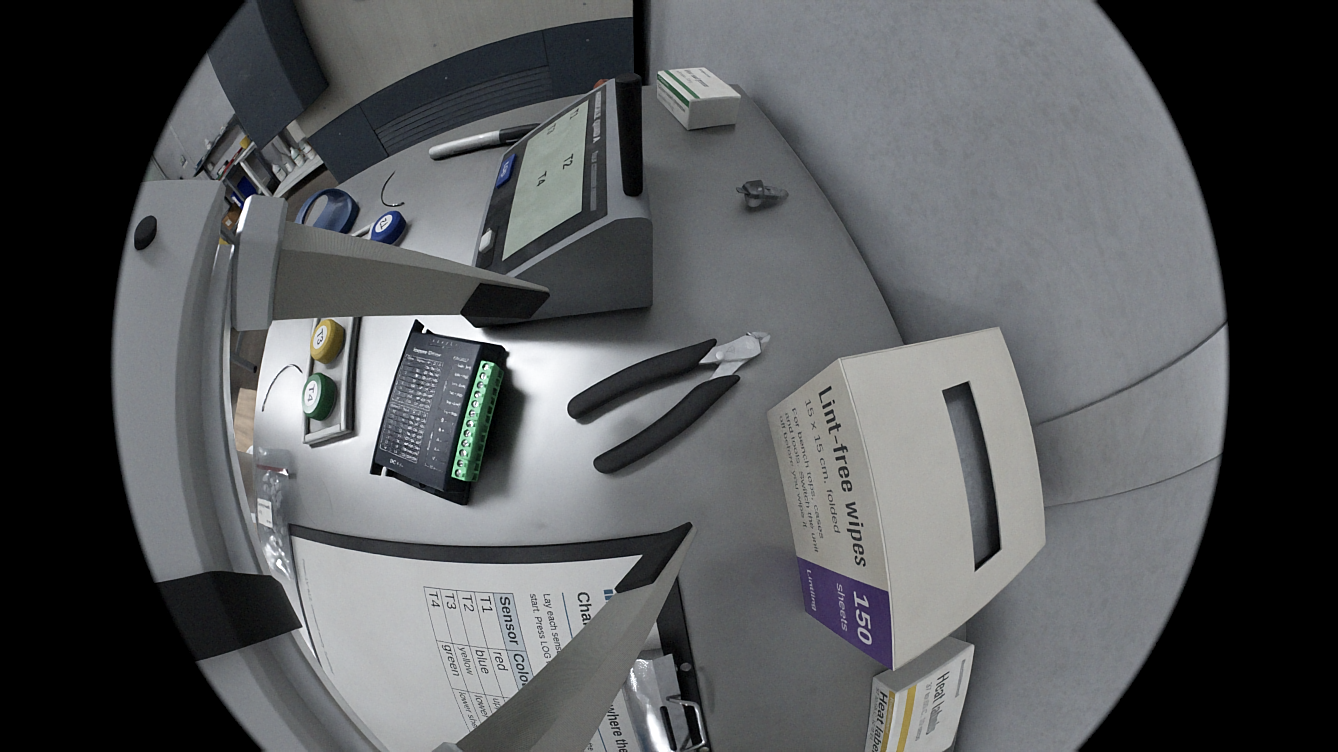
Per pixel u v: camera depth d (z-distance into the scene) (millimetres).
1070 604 61
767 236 234
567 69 715
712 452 180
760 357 200
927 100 133
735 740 117
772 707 126
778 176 260
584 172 153
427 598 136
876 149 199
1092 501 69
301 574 119
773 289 217
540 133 198
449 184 248
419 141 743
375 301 65
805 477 146
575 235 141
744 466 178
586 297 184
